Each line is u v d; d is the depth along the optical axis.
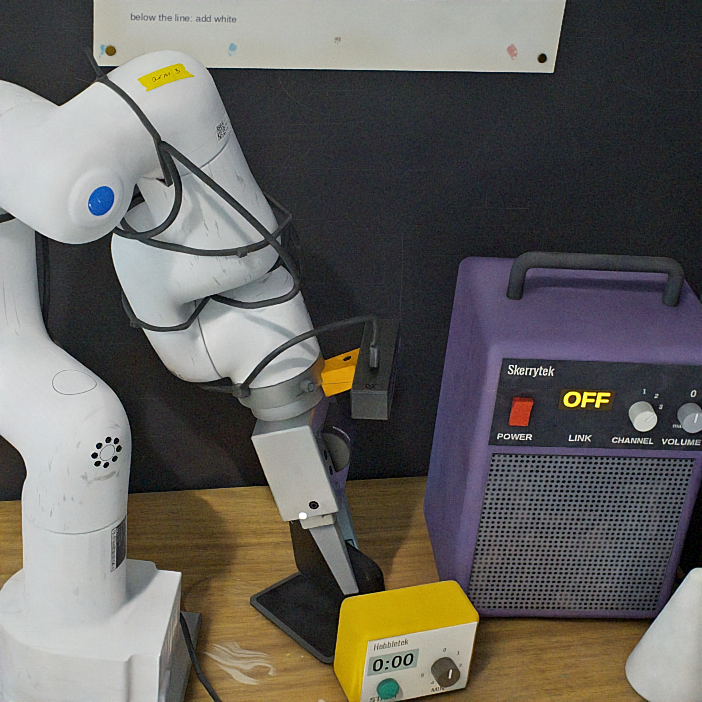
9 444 1.363
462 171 1.326
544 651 1.263
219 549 1.346
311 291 1.354
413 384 1.438
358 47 1.237
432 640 1.159
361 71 1.251
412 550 1.374
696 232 1.424
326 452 1.150
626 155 1.359
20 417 1.020
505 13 1.252
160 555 1.330
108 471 1.025
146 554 1.329
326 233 1.326
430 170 1.318
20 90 0.965
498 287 1.218
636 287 1.244
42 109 0.935
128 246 1.031
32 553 1.064
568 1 1.263
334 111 1.265
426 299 1.389
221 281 1.041
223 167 0.979
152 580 1.157
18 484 1.389
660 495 1.221
